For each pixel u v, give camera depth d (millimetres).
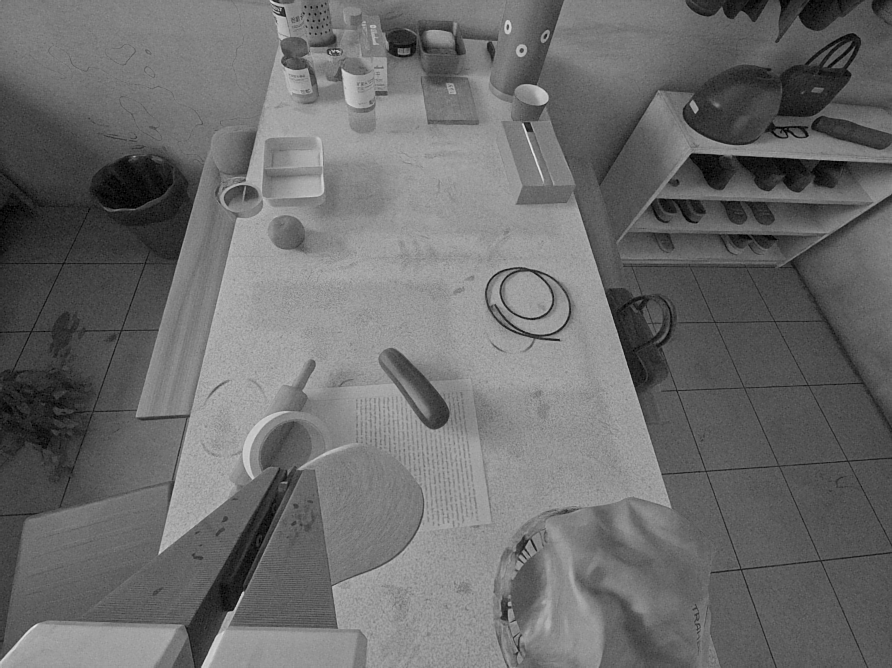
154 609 61
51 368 1256
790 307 1696
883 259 1483
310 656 55
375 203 751
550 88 1250
